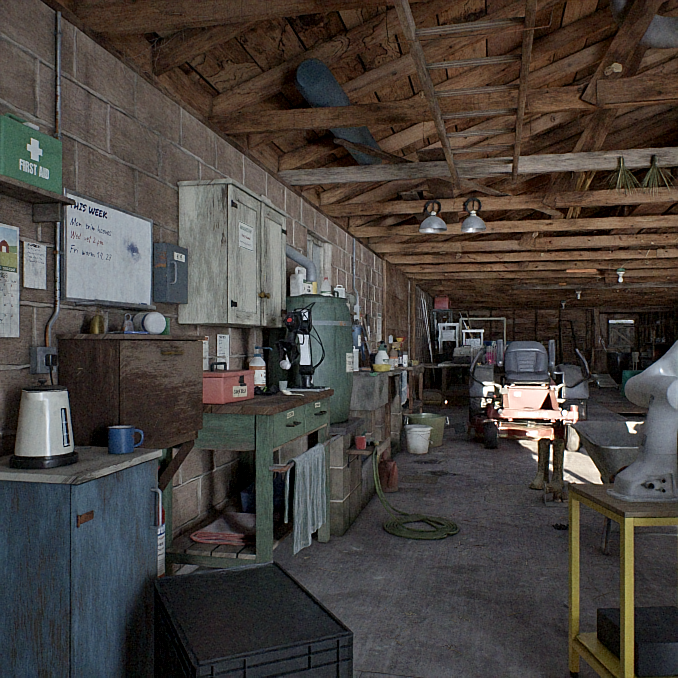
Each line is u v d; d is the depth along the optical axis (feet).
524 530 13.068
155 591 6.397
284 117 11.772
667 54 17.825
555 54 16.048
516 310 69.160
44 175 6.583
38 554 5.651
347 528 13.069
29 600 5.669
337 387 13.106
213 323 10.069
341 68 12.943
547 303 60.561
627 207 40.517
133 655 6.459
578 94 10.629
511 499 15.660
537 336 68.654
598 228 21.793
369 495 15.393
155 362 7.807
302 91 11.217
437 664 7.606
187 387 8.628
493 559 11.309
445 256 30.910
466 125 18.767
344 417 13.435
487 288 46.098
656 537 12.613
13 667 5.703
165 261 9.381
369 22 11.568
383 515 14.187
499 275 38.088
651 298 54.693
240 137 13.645
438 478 18.090
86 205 7.807
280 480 12.217
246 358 13.025
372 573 10.610
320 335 12.945
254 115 11.902
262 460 9.029
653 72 19.603
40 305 7.034
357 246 23.772
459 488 16.845
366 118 11.424
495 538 12.528
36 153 6.473
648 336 76.862
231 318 9.976
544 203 18.316
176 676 5.600
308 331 11.708
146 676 6.703
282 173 15.966
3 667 5.726
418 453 22.150
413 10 11.391
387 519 13.866
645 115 23.372
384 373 19.148
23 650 5.680
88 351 7.252
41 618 5.641
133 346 7.327
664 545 12.113
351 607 9.242
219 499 11.735
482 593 9.769
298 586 6.342
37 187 6.412
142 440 6.785
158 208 9.579
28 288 6.895
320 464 10.572
